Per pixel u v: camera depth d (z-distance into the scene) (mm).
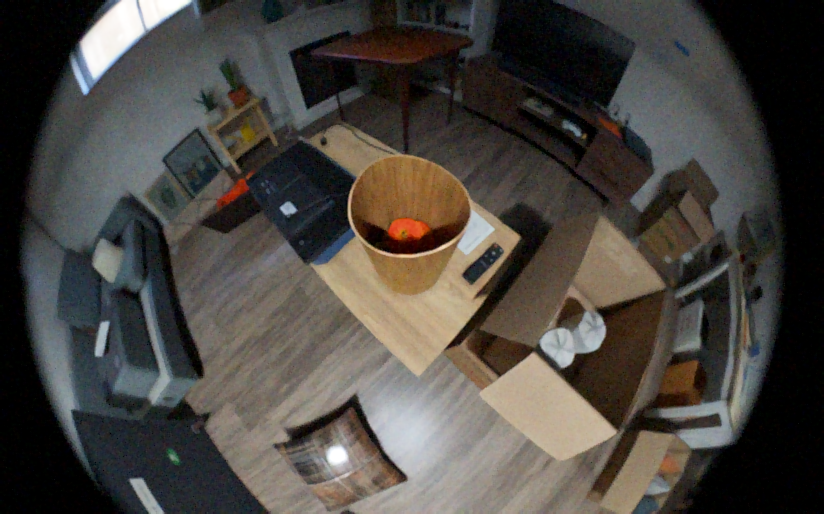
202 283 1151
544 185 1425
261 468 689
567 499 527
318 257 692
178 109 985
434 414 859
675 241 912
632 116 966
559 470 641
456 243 417
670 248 976
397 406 881
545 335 435
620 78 750
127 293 698
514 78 1186
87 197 543
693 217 678
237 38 973
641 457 376
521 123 1535
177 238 1277
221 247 1267
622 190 1083
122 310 562
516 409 353
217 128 1184
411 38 1073
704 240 627
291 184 757
